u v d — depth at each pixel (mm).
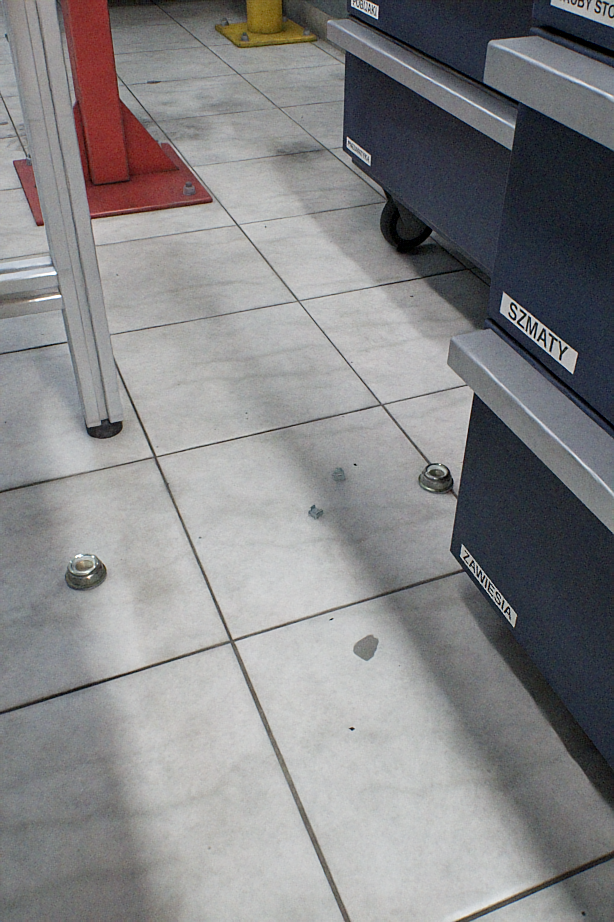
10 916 619
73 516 946
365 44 1176
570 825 678
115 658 797
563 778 709
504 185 1007
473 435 716
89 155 1616
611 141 441
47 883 638
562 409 573
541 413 569
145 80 2231
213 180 1710
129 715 750
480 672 789
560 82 467
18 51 778
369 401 1125
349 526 938
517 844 665
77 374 991
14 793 693
